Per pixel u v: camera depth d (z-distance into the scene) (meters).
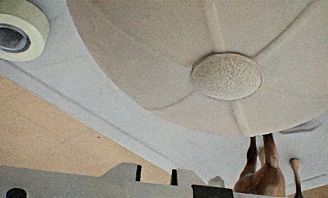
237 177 0.584
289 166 0.552
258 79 0.214
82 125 1.944
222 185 0.366
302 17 0.192
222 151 0.539
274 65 0.210
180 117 0.256
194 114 0.248
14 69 0.457
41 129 1.997
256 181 0.400
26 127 1.996
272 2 0.187
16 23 0.378
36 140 2.072
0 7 0.374
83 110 0.500
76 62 0.440
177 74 0.221
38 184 0.155
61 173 0.162
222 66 0.208
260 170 0.407
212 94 0.222
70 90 0.475
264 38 0.199
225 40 0.201
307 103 0.236
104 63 0.241
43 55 0.437
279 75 0.215
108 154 2.109
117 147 2.055
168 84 0.229
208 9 0.191
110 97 0.478
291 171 0.561
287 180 0.579
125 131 0.528
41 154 2.166
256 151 0.449
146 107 0.263
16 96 1.826
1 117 1.953
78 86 0.469
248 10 0.190
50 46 0.426
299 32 0.197
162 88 0.233
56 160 2.197
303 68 0.213
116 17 0.207
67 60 0.439
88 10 0.216
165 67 0.219
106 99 0.482
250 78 0.212
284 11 0.190
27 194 0.150
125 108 0.491
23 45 0.401
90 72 0.450
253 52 0.205
